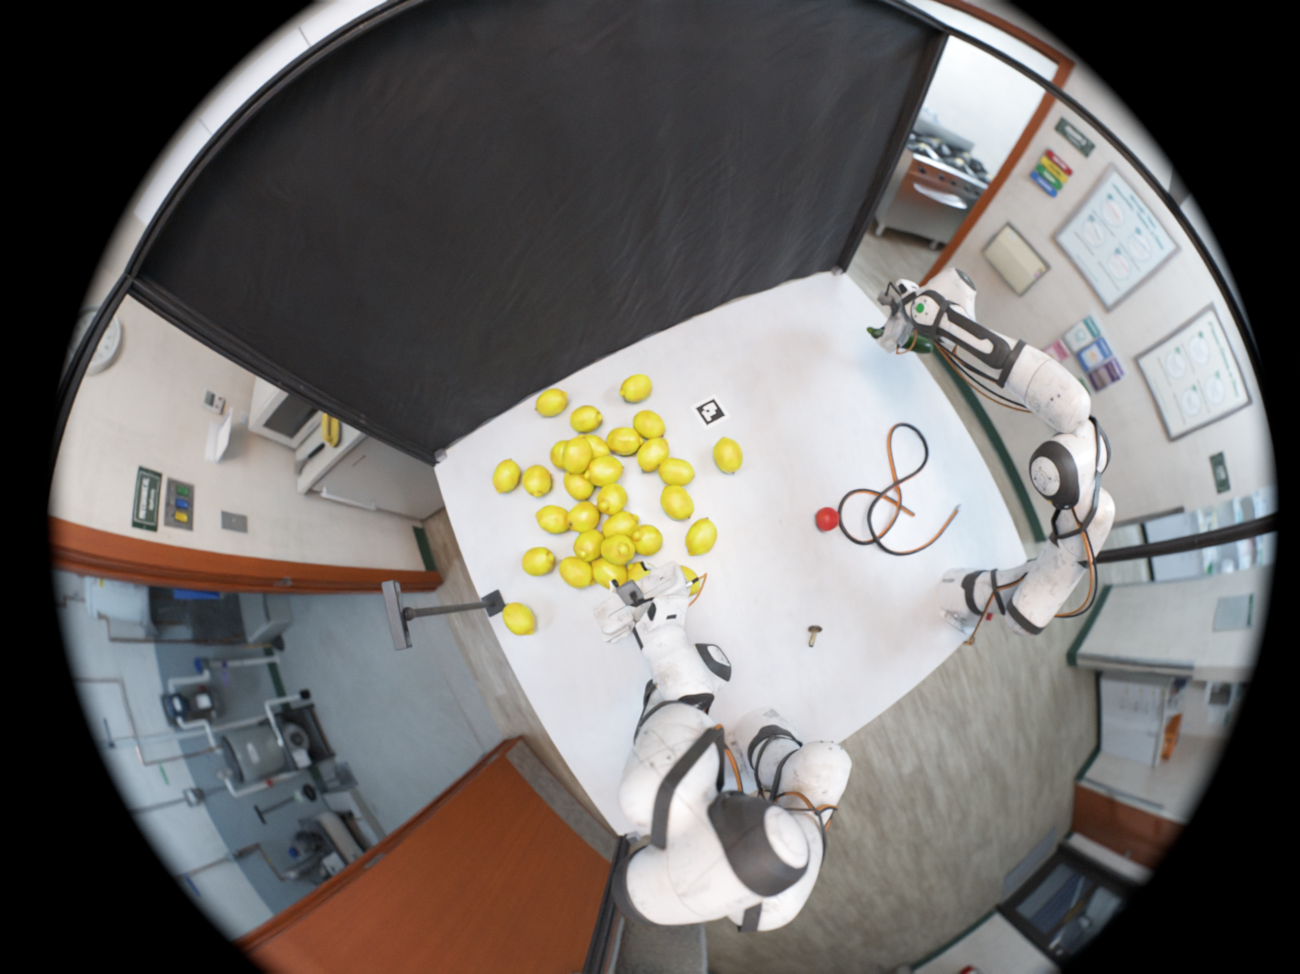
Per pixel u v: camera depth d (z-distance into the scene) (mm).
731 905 173
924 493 860
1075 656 1288
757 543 861
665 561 864
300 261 270
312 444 953
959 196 1407
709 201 596
